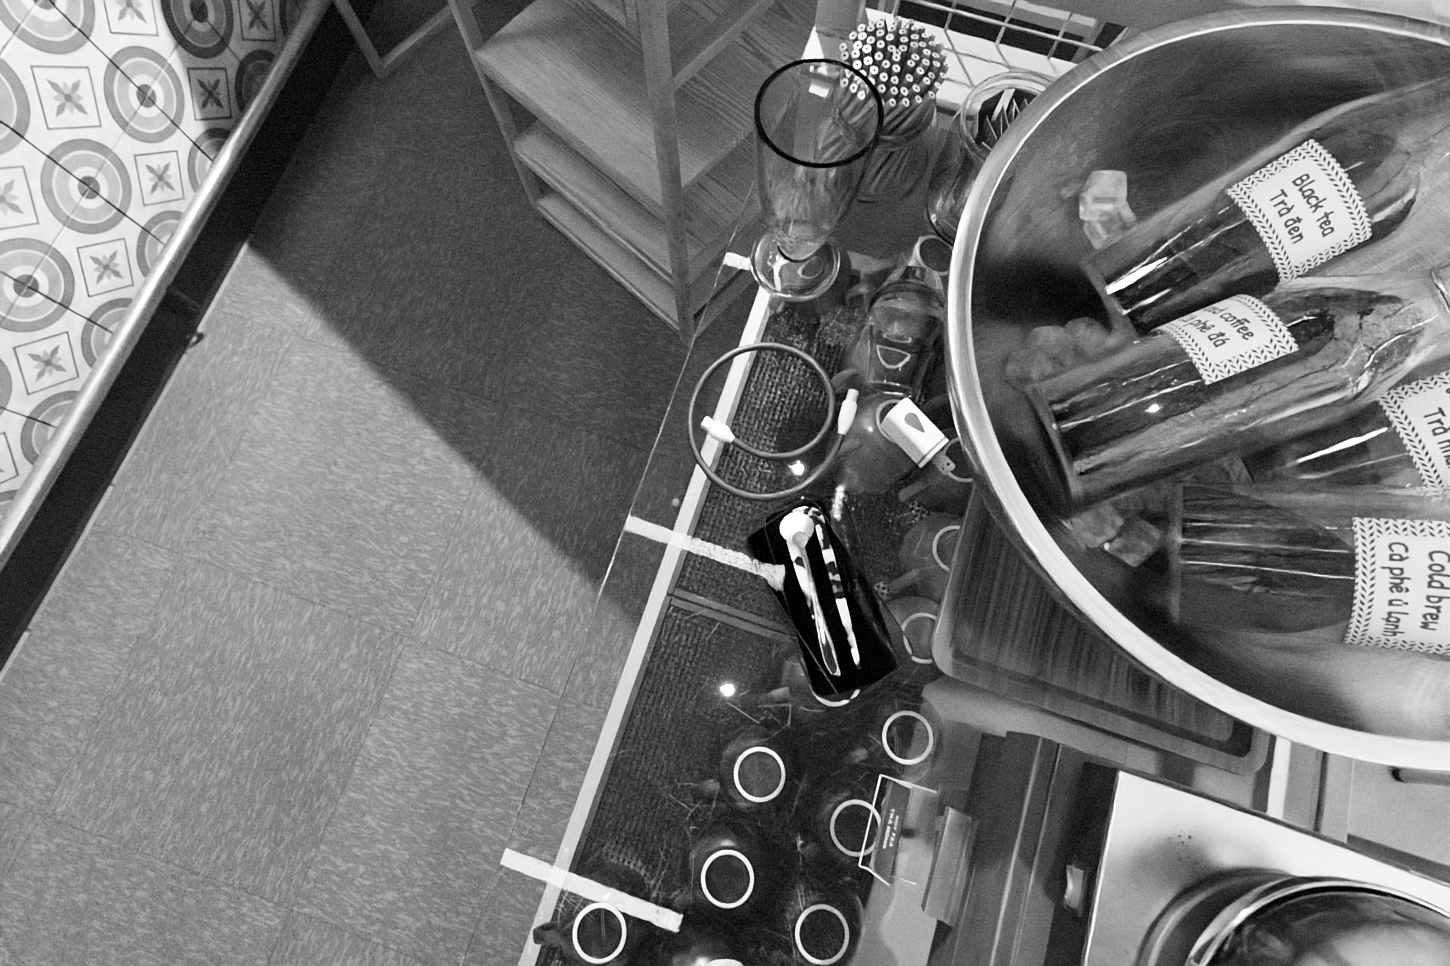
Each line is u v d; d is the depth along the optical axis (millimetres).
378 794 1402
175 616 1488
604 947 706
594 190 1429
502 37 1252
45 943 1347
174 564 1514
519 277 1670
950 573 571
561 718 1434
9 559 1406
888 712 759
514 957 1332
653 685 830
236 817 1394
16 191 1233
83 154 1311
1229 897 376
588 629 1476
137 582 1506
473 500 1543
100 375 1394
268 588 1501
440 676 1455
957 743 815
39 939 1349
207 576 1508
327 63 1767
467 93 1794
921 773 752
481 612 1486
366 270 1678
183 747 1426
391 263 1681
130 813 1398
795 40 1246
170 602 1495
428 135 1765
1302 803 561
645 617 852
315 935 1344
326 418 1590
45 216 1284
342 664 1462
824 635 571
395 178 1737
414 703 1443
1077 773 450
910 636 776
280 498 1547
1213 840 392
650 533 1523
